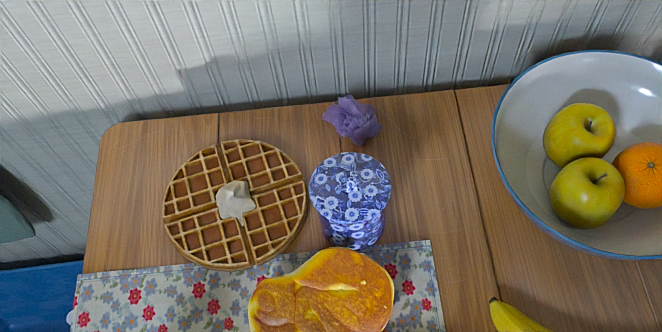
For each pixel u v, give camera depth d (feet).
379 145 2.470
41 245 3.871
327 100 2.748
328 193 2.032
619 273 2.156
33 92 2.518
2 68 2.373
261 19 2.258
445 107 2.547
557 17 2.389
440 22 2.357
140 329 2.135
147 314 2.161
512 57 2.588
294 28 2.316
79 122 2.733
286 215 2.288
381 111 2.553
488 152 2.429
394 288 2.163
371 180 2.050
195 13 2.202
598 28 2.469
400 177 2.392
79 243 3.895
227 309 2.155
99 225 2.354
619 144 2.381
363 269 1.998
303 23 2.296
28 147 2.874
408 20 2.331
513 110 2.313
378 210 1.995
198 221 2.282
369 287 1.981
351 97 2.551
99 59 2.375
